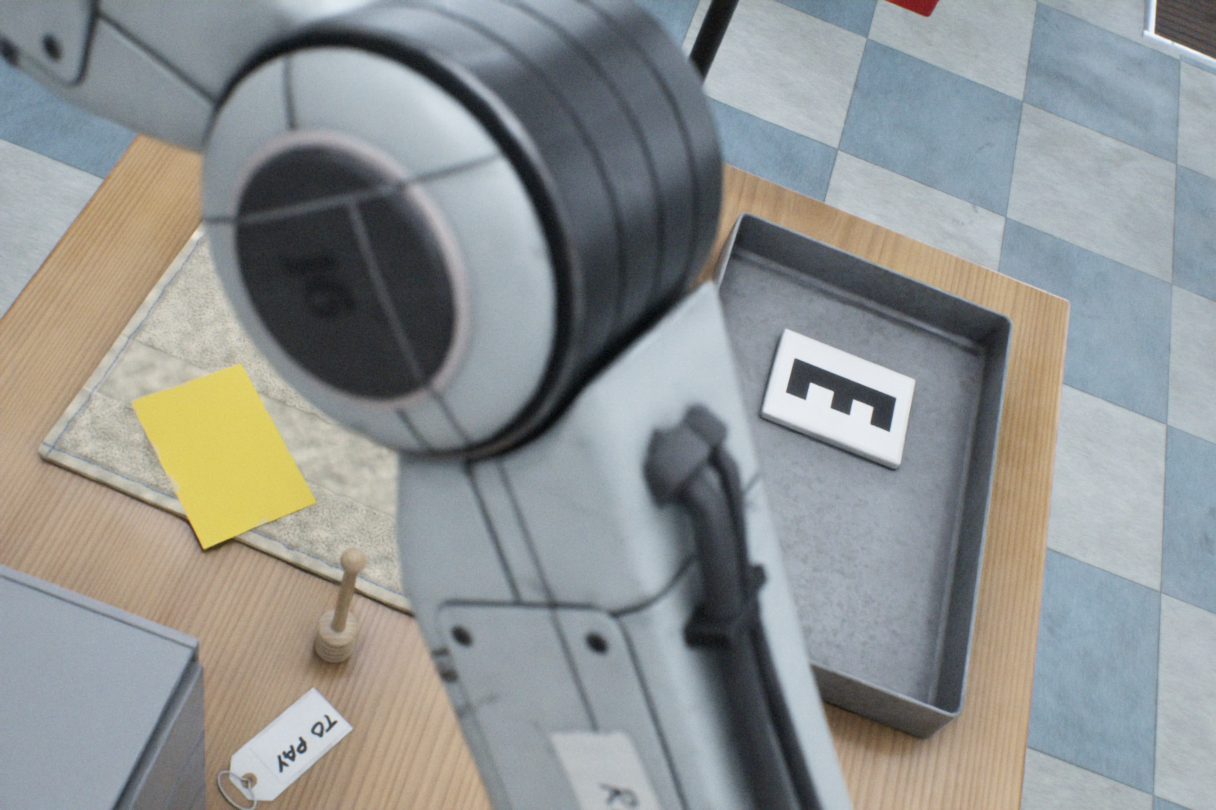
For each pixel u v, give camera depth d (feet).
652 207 0.632
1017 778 2.454
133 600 2.223
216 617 2.243
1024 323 3.093
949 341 2.985
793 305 2.927
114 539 2.272
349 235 0.582
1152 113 7.918
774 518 2.613
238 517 2.330
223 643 2.222
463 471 0.678
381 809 2.140
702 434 0.681
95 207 2.626
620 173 0.607
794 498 2.651
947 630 2.558
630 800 0.728
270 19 0.620
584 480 0.640
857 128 7.189
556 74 0.596
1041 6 8.225
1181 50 8.327
